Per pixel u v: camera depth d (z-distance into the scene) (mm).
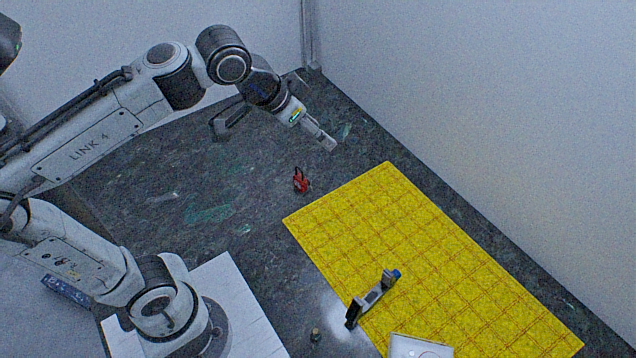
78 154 378
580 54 656
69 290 1753
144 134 1267
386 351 833
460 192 1084
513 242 1091
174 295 624
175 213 1071
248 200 1094
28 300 1790
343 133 1252
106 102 366
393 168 1151
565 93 708
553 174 806
